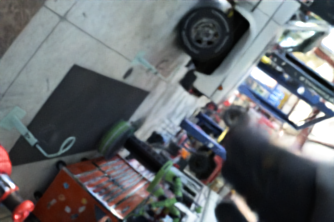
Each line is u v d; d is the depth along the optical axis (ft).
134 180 14.172
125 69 11.322
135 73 12.531
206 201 30.257
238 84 14.666
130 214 10.843
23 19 1.772
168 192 19.746
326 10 10.850
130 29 9.673
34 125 7.629
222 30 13.250
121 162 15.137
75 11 6.569
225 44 13.085
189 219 22.786
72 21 6.687
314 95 25.380
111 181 12.275
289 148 0.249
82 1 6.585
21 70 5.957
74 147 11.226
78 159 12.475
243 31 14.912
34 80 6.589
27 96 6.660
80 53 7.825
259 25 13.228
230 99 48.727
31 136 6.395
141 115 17.607
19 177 8.394
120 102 12.985
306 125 30.930
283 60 20.419
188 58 19.011
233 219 0.366
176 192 11.955
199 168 36.800
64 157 10.912
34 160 8.717
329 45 46.075
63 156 10.742
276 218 0.316
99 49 8.644
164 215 17.527
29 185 9.372
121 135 13.134
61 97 8.182
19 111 6.636
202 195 31.653
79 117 10.077
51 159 9.914
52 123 8.530
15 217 1.148
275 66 25.248
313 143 43.153
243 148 0.272
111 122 13.509
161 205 11.368
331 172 0.210
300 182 0.218
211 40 13.335
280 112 35.208
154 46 12.562
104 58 9.266
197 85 12.629
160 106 20.576
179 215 13.470
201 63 14.149
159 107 20.498
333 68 49.129
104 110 11.847
